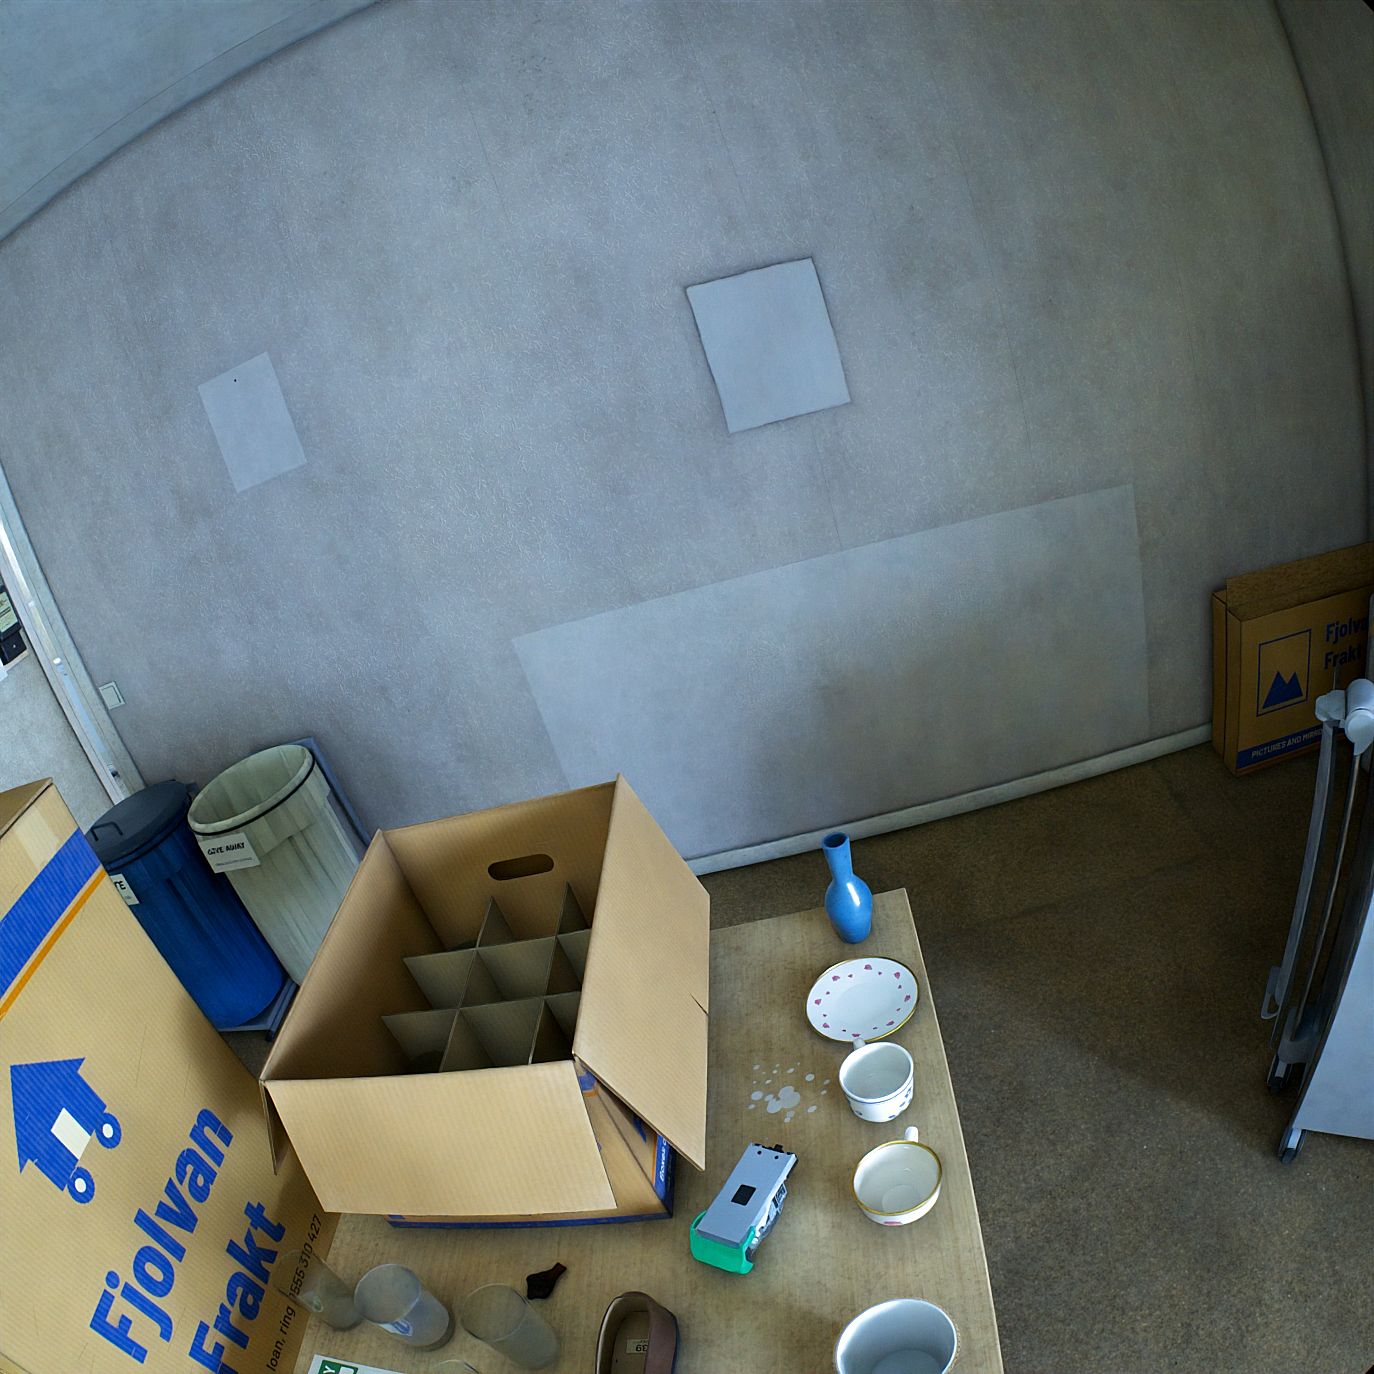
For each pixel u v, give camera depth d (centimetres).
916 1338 59.3
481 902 121.2
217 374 202.7
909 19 154.5
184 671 242.7
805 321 191.7
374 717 245.2
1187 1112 136.0
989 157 168.9
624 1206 82.1
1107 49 150.1
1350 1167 104.3
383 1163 75.5
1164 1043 153.2
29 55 97.6
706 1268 76.1
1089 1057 159.0
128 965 90.9
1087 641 221.8
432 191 181.3
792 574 219.7
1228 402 188.1
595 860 116.5
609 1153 77.3
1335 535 199.8
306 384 203.7
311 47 162.7
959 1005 186.2
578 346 197.6
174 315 195.2
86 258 186.7
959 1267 67.1
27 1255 57.5
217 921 233.2
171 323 196.2
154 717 251.0
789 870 250.3
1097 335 185.6
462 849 117.2
